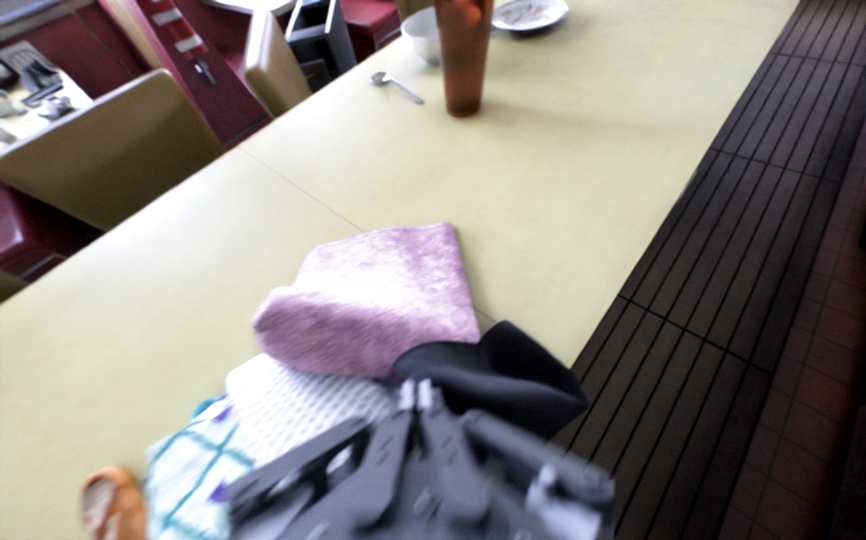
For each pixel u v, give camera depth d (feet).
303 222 1.320
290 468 0.306
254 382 0.729
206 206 1.496
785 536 2.630
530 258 1.038
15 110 4.522
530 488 0.301
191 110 2.408
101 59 6.023
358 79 1.951
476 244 1.107
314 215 1.333
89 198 2.216
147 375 1.040
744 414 3.125
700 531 2.731
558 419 0.706
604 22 1.823
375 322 0.674
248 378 0.749
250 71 1.953
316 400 0.631
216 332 1.088
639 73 1.496
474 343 0.786
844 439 2.898
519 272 1.017
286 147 1.662
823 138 4.813
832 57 5.784
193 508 0.585
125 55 6.235
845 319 3.429
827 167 4.519
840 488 2.486
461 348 0.754
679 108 1.315
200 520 0.569
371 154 1.502
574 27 1.850
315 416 0.602
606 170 1.194
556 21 1.930
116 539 0.720
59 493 0.879
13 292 2.088
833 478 2.770
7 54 5.025
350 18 6.967
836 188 4.312
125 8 4.552
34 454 0.955
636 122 1.312
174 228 1.445
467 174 1.312
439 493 0.265
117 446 0.925
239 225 1.379
